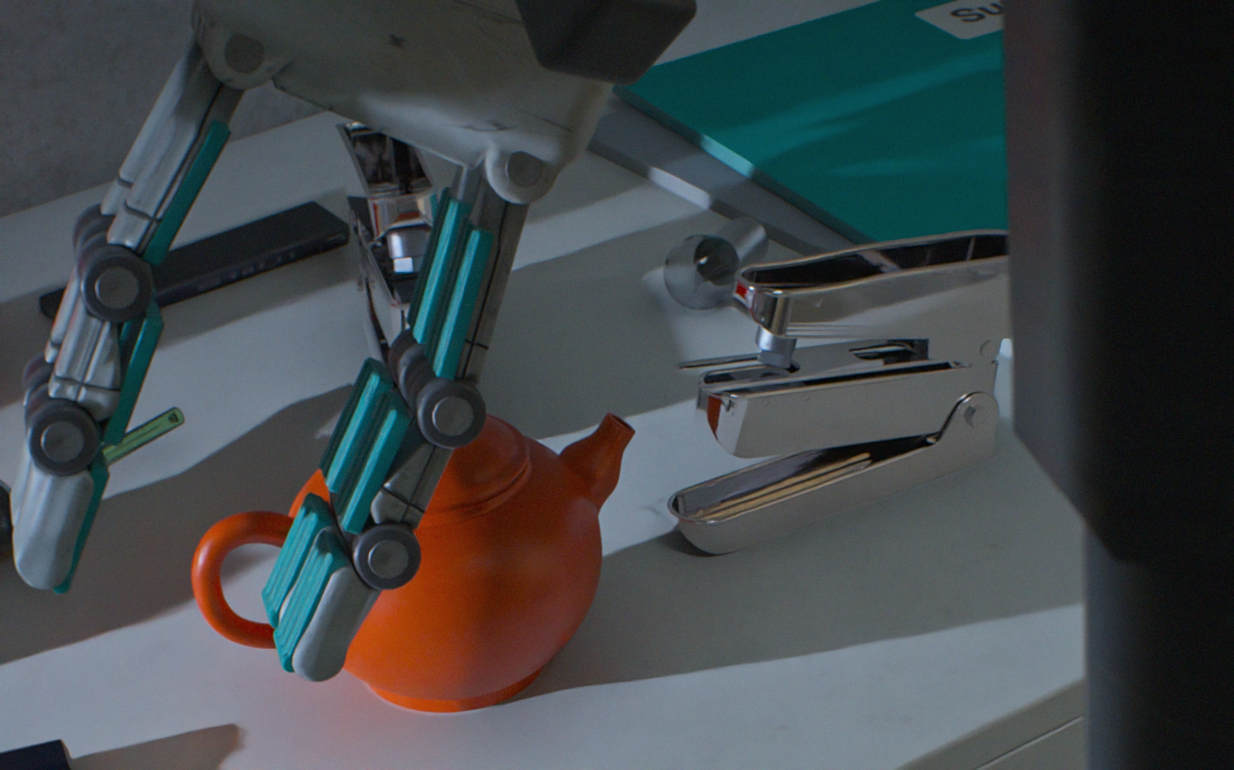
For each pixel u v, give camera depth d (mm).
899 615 764
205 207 984
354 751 725
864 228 922
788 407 779
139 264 592
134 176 618
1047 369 78
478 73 592
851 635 757
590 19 526
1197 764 78
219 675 755
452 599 700
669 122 1002
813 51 1039
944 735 720
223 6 576
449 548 701
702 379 775
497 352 891
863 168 958
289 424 860
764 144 976
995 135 974
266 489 830
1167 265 70
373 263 859
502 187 604
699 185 966
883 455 829
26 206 1004
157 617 779
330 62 585
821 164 961
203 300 928
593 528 726
